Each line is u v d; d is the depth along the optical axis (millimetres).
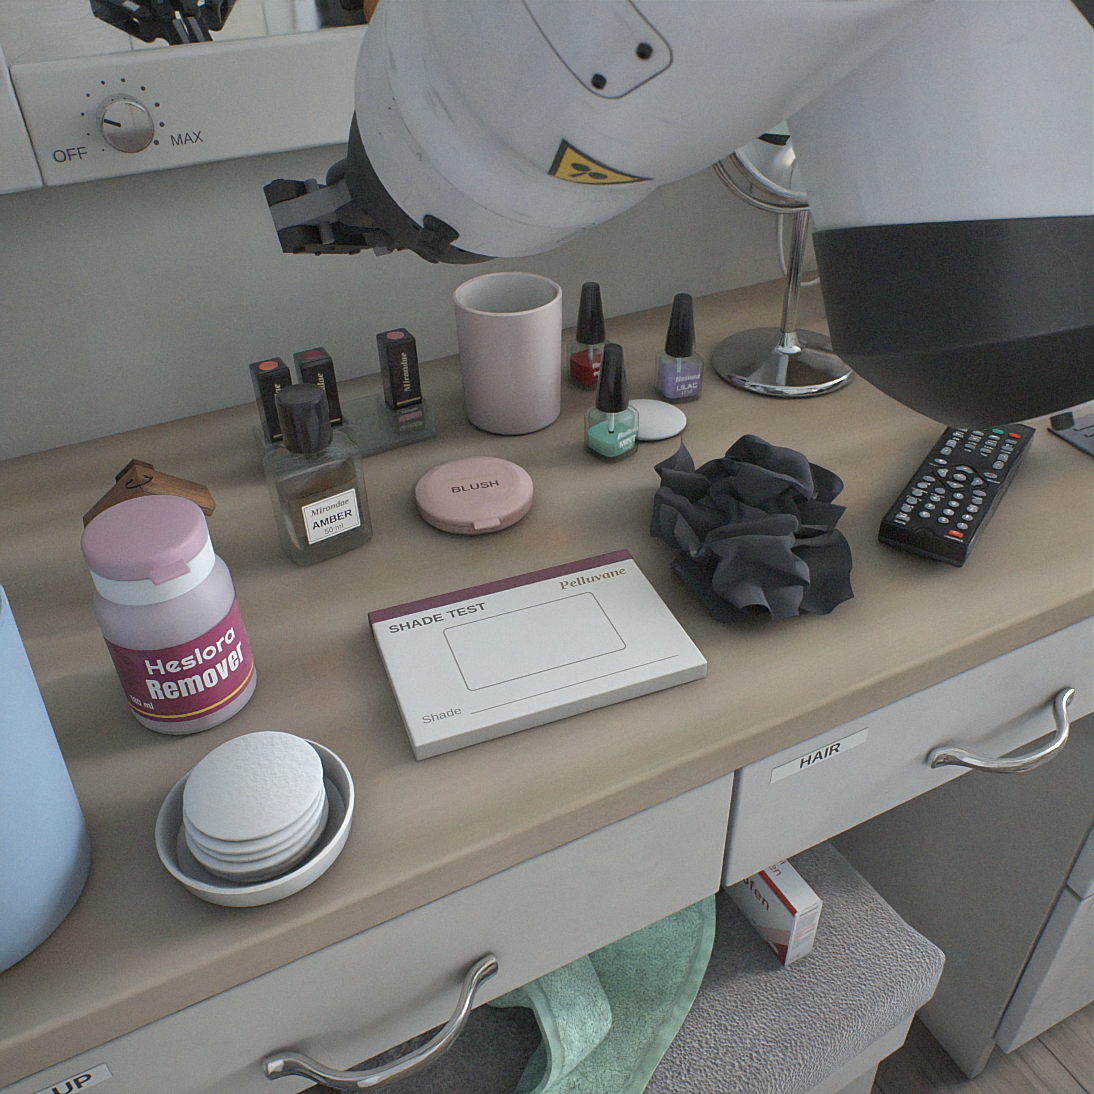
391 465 685
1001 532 606
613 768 466
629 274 863
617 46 170
